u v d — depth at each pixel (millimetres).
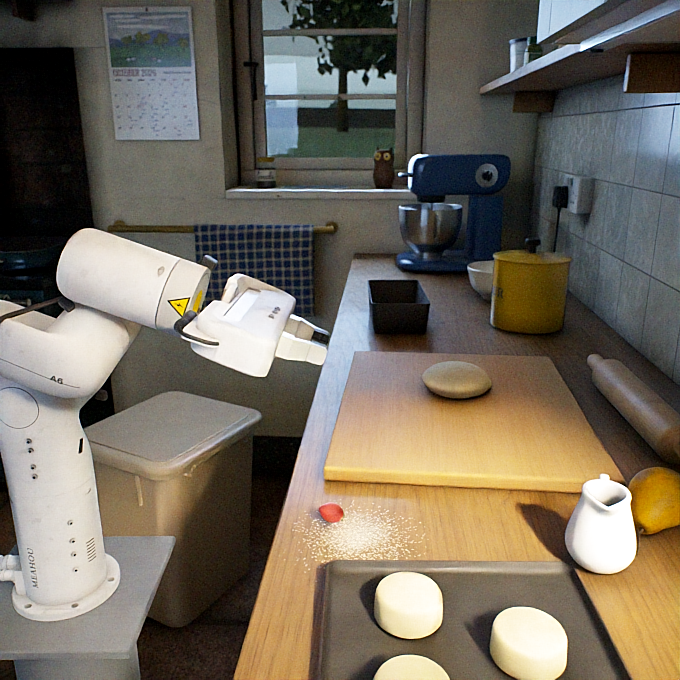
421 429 909
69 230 2823
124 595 817
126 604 801
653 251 1231
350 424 925
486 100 2198
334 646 546
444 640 553
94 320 655
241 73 2459
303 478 820
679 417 861
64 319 649
